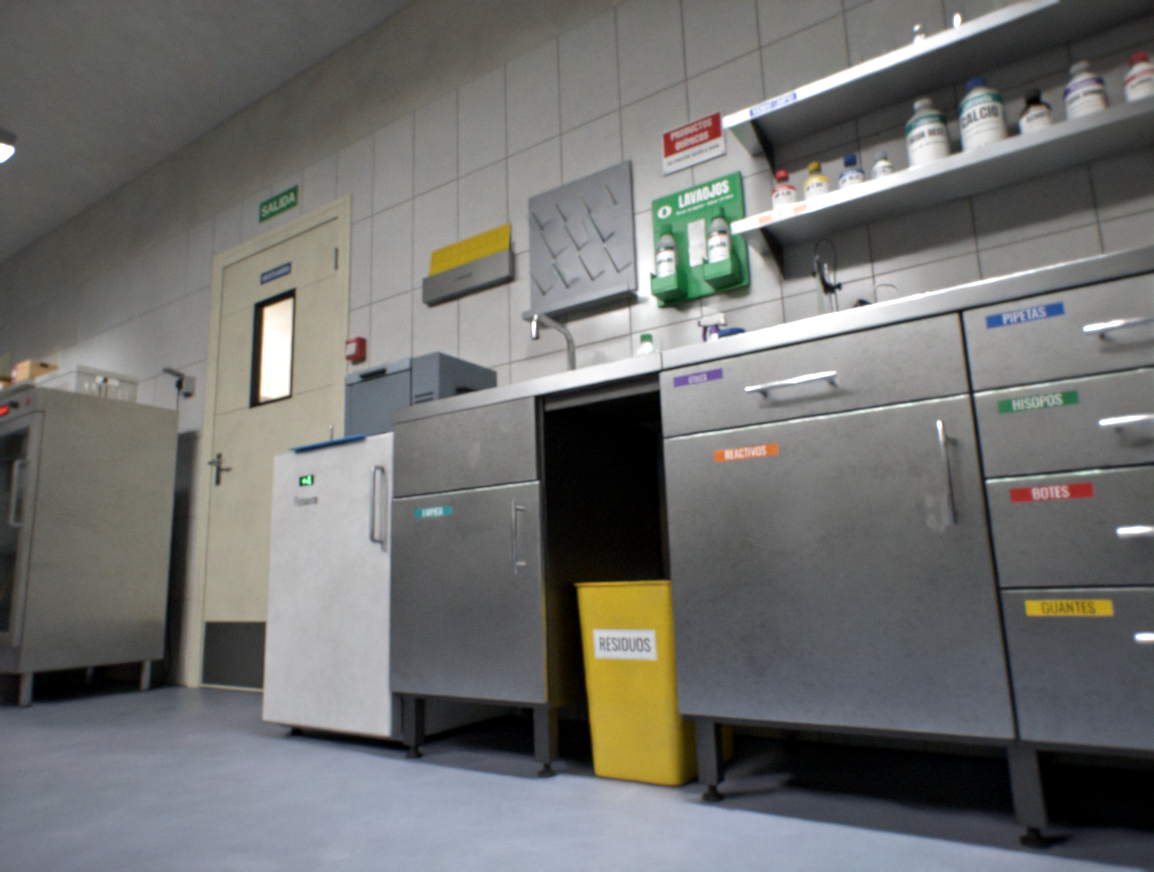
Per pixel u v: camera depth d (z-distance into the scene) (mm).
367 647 2018
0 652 3063
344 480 2164
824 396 1384
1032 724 1138
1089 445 1146
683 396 1548
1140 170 1673
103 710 2845
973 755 1701
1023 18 1698
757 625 1396
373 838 1290
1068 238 1734
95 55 3482
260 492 3371
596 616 1687
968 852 1141
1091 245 1706
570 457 1850
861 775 1594
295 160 3575
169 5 3201
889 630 1268
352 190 3292
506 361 2652
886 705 1255
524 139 2750
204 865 1187
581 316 2493
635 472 2125
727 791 1506
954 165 1694
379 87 3282
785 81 2191
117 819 1447
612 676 1650
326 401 3193
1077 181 1739
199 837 1324
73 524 3171
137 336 4231
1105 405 1141
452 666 1799
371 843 1265
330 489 2194
